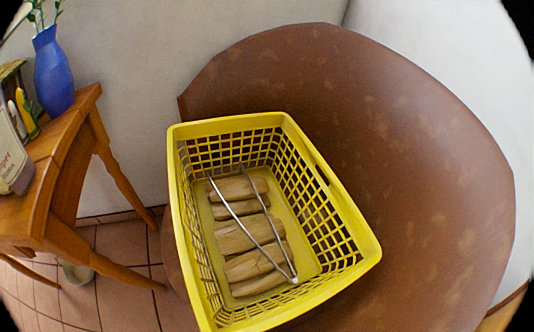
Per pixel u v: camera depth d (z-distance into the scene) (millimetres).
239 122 373
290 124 386
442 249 136
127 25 238
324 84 373
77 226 610
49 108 154
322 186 322
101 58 258
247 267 290
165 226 369
